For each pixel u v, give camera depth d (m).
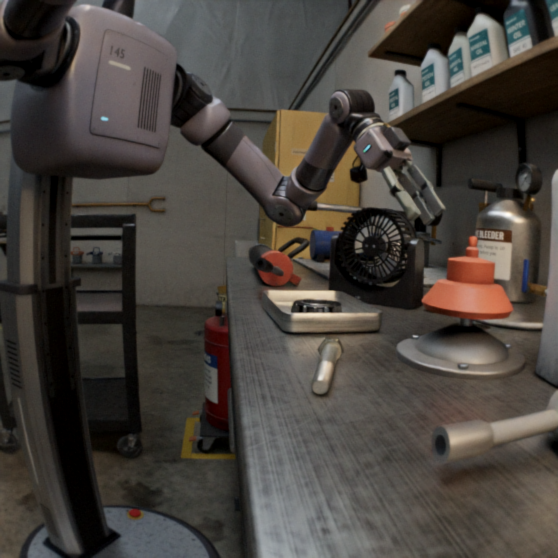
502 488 0.158
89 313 1.607
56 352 0.748
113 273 5.142
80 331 3.818
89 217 1.563
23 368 0.691
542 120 0.826
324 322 0.444
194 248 5.236
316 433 0.225
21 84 0.539
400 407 0.260
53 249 0.730
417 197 0.689
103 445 1.821
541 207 0.868
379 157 0.662
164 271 5.224
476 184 0.786
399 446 0.208
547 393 0.267
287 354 0.372
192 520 1.355
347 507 0.156
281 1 4.985
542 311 0.603
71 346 0.782
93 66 0.536
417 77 1.515
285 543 0.133
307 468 0.188
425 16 0.998
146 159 0.681
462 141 1.227
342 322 0.448
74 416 0.792
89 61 0.528
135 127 0.638
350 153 2.278
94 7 0.510
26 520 1.136
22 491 1.305
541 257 0.875
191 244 5.225
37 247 0.696
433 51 1.039
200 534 0.960
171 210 5.140
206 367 1.908
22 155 0.572
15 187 0.670
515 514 0.135
